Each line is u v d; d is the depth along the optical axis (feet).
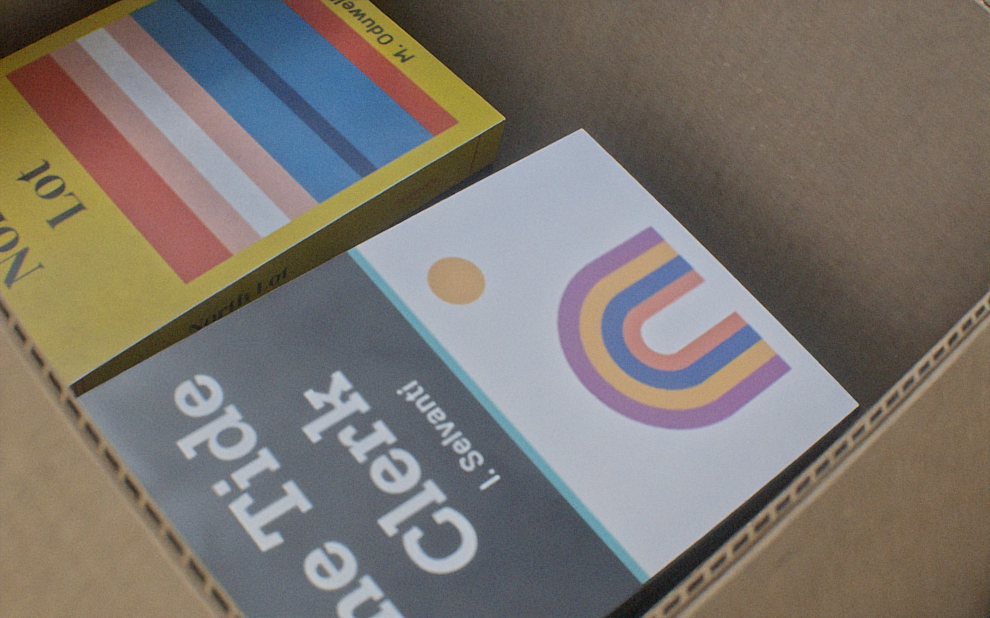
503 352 1.478
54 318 1.501
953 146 1.366
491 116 1.834
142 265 1.572
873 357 1.632
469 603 1.288
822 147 1.525
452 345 1.471
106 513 0.752
